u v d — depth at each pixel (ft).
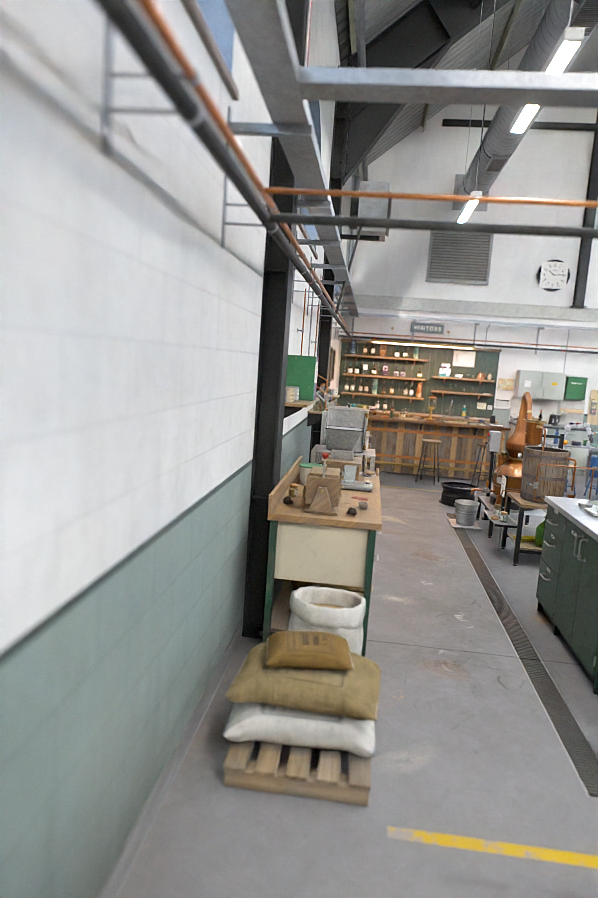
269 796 8.337
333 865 7.265
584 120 37.625
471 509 23.582
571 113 37.654
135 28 3.550
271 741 8.834
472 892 7.024
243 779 8.420
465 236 39.128
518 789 8.836
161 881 6.877
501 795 8.685
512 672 12.324
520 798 8.650
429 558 19.438
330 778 8.300
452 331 40.112
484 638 13.822
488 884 7.151
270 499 11.618
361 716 8.540
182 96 4.437
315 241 16.250
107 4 3.269
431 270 39.613
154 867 7.057
